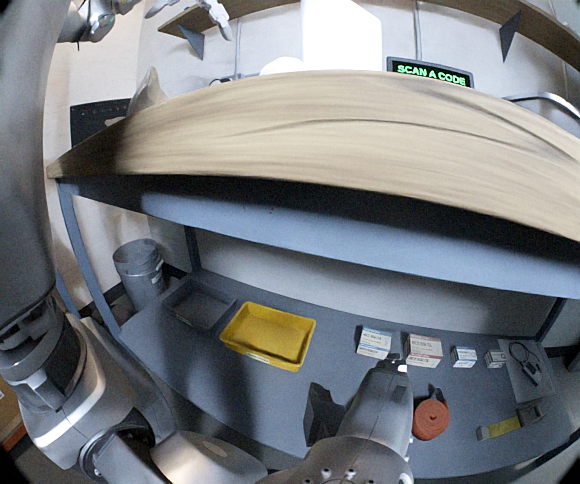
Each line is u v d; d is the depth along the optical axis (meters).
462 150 0.051
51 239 0.075
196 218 0.161
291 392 0.570
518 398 0.335
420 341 0.646
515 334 0.623
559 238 0.061
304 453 0.388
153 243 1.159
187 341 0.715
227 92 0.073
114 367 0.119
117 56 0.759
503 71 0.368
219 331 0.784
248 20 0.633
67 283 0.759
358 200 0.110
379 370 0.123
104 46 0.643
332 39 0.169
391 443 0.060
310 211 0.122
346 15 0.164
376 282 0.844
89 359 0.097
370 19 0.181
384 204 0.105
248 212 0.139
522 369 0.422
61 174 0.231
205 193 0.148
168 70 0.851
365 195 0.107
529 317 0.568
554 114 0.060
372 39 0.194
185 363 0.624
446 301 0.744
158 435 0.271
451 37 0.411
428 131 0.054
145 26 0.789
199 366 0.624
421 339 0.653
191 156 0.091
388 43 0.514
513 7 0.161
